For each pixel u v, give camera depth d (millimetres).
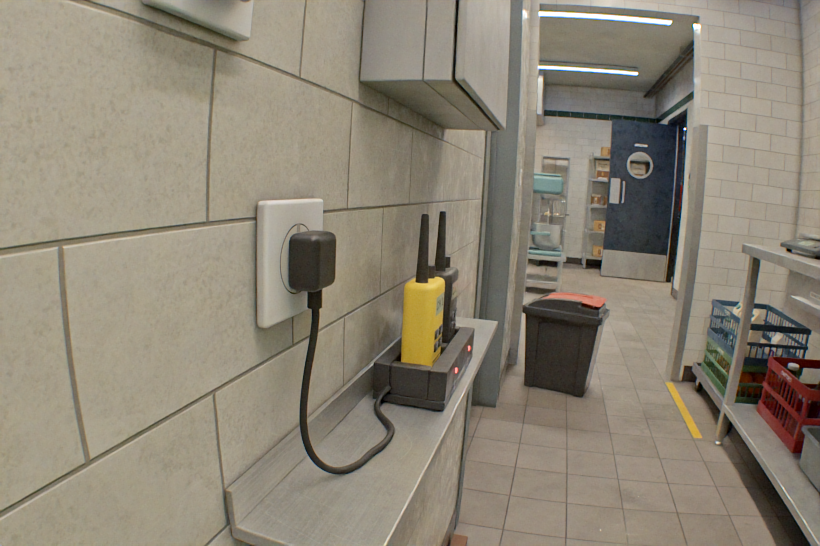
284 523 311
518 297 2929
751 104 2389
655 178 6042
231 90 271
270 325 327
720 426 1919
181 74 228
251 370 324
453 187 913
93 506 190
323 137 395
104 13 173
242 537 300
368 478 376
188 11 213
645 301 4972
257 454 336
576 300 2466
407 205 642
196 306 264
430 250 786
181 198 243
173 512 247
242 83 280
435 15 418
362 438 441
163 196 230
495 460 1876
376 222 537
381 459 407
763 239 2485
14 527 146
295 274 338
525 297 4909
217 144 267
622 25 4170
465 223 1070
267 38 297
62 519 171
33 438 160
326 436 440
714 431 2073
